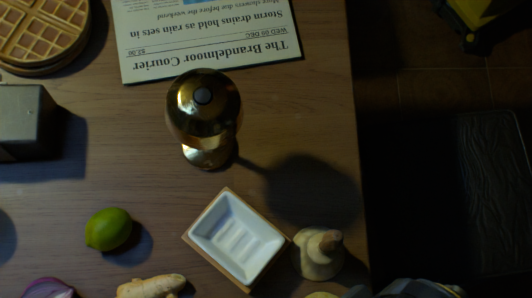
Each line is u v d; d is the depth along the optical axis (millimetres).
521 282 1800
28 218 851
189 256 851
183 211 869
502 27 2059
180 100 707
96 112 905
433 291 430
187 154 882
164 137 901
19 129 809
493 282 1794
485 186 1192
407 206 1167
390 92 1957
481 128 1225
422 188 1180
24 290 770
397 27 2031
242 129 913
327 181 897
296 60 954
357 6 2045
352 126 926
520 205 1182
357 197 893
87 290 828
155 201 871
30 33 895
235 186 886
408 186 1177
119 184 875
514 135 1227
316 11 982
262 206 879
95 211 861
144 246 851
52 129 871
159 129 904
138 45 933
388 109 1939
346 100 939
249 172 893
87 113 904
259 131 914
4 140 804
